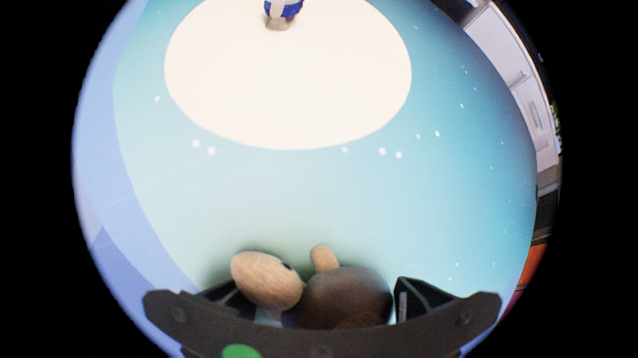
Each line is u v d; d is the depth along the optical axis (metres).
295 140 0.152
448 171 0.183
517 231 0.221
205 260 0.114
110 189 0.097
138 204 0.107
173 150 0.127
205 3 0.170
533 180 0.319
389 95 0.185
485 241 0.180
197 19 0.160
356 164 0.158
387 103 0.182
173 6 0.159
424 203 0.166
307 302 0.086
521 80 0.329
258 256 0.083
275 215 0.135
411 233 0.155
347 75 0.179
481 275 0.167
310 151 0.152
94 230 0.070
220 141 0.138
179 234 0.113
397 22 0.235
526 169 0.290
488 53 0.413
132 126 0.118
